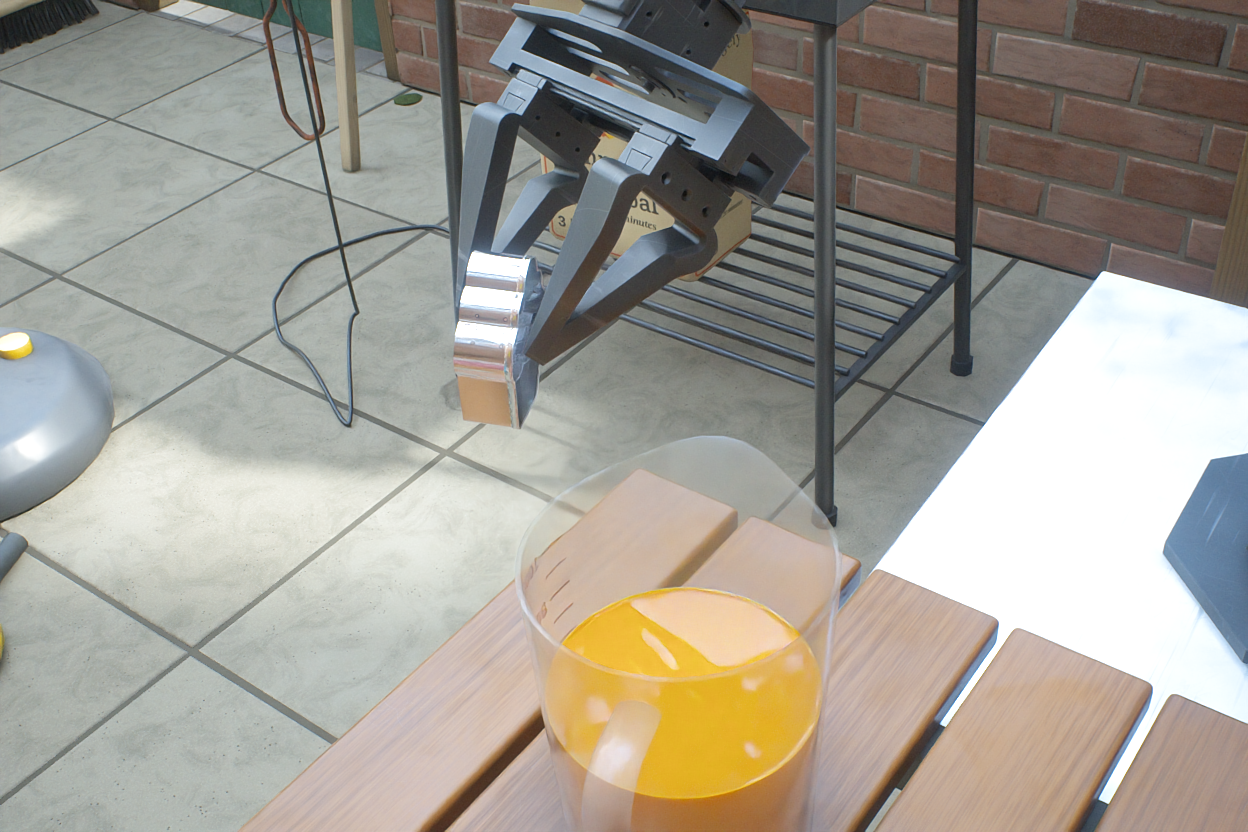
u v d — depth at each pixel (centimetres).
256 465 196.1
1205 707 60.1
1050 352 93.8
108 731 158.4
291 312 227.8
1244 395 88.9
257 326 225.0
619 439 196.2
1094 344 94.3
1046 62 208.1
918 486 184.5
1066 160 214.6
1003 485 83.2
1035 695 61.1
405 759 60.3
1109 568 77.1
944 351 208.8
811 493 184.6
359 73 305.3
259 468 195.5
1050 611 74.8
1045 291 220.4
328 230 249.2
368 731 61.6
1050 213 221.2
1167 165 205.4
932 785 57.6
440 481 191.1
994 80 214.9
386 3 289.3
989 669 62.5
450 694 63.1
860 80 229.2
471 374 50.6
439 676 64.0
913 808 56.8
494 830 57.1
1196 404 88.4
